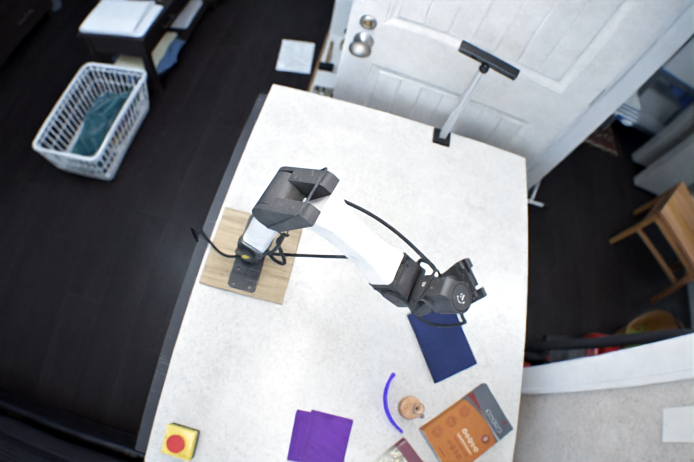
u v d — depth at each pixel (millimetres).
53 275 1539
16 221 1588
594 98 1049
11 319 1416
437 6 956
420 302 686
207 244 968
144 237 1698
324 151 1133
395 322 975
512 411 932
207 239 942
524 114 1210
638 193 2434
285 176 607
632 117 1330
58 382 1372
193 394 821
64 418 1102
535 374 1086
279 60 2257
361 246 611
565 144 1315
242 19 2364
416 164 1175
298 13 2473
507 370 974
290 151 1113
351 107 1218
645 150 2407
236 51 2236
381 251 635
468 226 1123
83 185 1732
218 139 1967
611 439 722
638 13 754
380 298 992
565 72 1014
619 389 751
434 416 898
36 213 1627
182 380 828
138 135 1895
